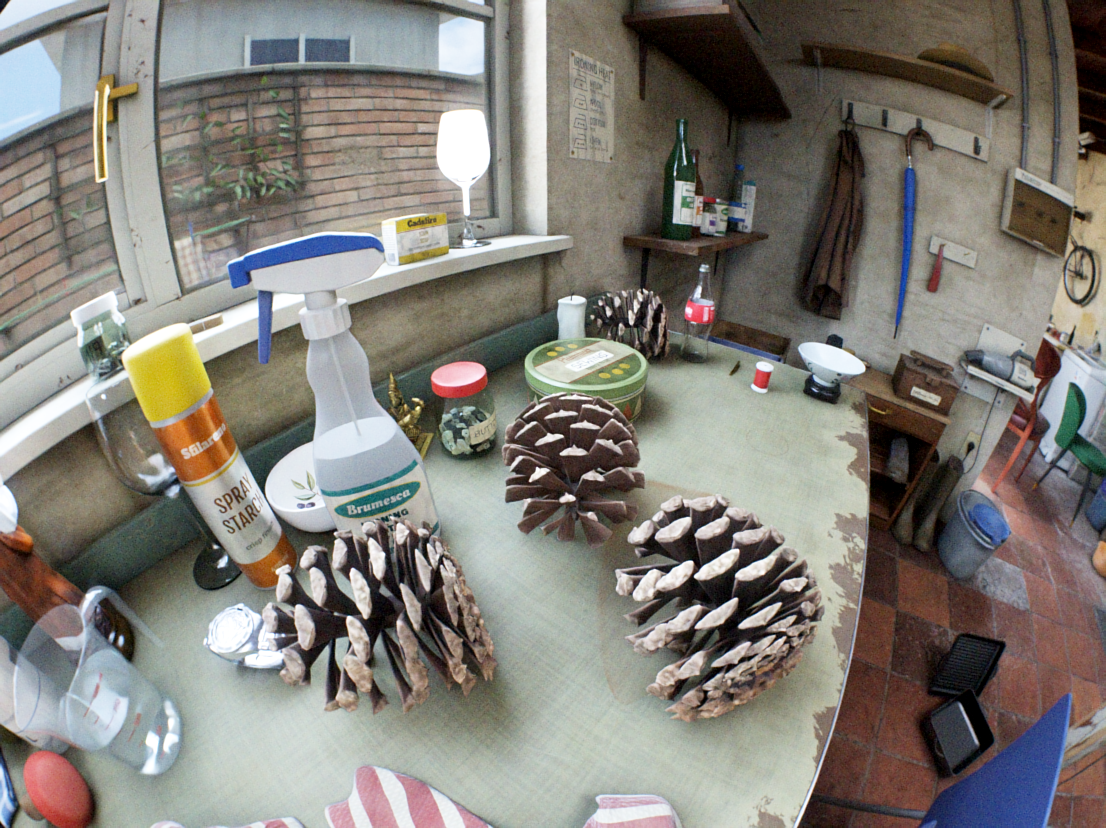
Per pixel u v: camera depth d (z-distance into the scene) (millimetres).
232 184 1107
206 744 145
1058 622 649
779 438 477
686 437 482
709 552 213
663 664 242
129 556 239
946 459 1263
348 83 1326
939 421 1057
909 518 1316
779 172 1291
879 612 1041
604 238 806
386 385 483
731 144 1284
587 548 339
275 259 182
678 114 877
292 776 150
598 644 259
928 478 1247
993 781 143
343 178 1570
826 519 350
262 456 365
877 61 714
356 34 2266
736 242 1008
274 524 279
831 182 1086
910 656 859
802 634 180
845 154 981
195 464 201
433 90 1699
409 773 171
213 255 1208
